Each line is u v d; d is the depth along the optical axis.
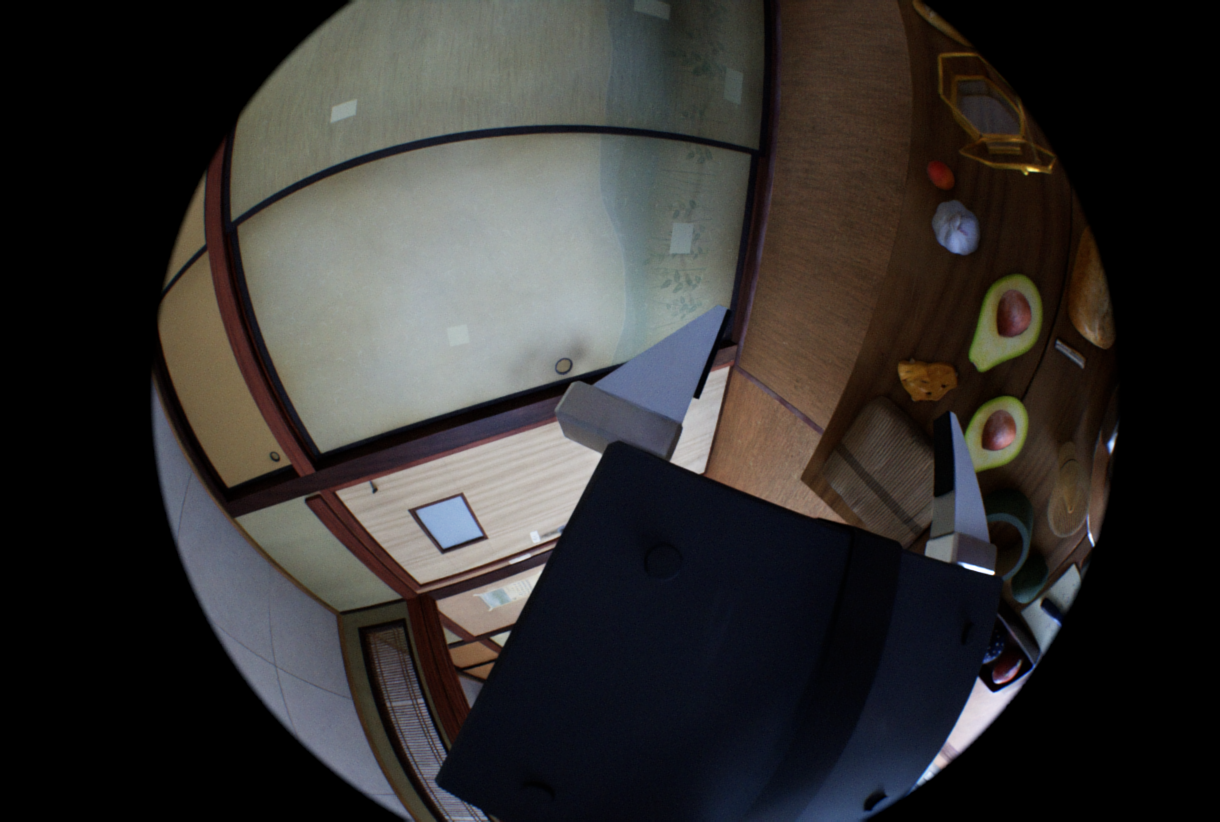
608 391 0.088
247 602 0.432
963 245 0.177
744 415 1.592
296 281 0.545
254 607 0.463
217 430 0.483
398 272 0.715
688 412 1.607
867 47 0.446
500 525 1.377
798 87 0.751
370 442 0.901
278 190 0.366
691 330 0.101
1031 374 0.158
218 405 0.469
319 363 0.690
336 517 0.875
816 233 0.973
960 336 0.228
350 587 1.080
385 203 0.599
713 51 0.686
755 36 0.678
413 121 0.496
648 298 1.180
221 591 0.291
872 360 0.333
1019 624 0.123
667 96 0.745
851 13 0.379
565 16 0.473
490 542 1.407
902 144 0.573
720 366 1.513
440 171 0.632
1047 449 0.142
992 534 0.206
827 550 0.052
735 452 1.730
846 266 0.920
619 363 1.279
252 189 0.299
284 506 0.734
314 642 0.753
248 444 0.599
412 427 0.966
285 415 0.663
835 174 0.817
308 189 0.444
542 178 0.777
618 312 1.150
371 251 0.643
